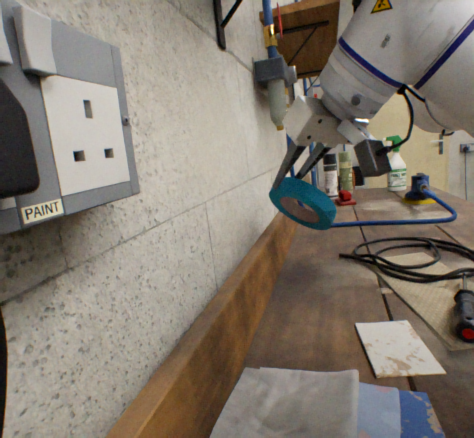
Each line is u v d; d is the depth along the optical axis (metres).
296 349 0.395
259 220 0.656
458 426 0.249
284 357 0.382
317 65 1.288
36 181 0.093
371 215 1.025
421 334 0.377
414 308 0.434
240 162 0.537
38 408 0.151
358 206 1.190
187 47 0.348
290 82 0.729
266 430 0.267
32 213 0.112
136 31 0.250
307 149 2.156
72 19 0.183
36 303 0.155
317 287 0.563
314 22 0.810
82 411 0.178
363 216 1.026
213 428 0.280
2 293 0.138
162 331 0.275
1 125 0.082
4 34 0.098
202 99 0.387
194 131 0.361
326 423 0.233
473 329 0.332
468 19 0.258
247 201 0.572
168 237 0.295
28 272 0.152
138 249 0.248
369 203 1.218
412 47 0.287
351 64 0.328
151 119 0.273
